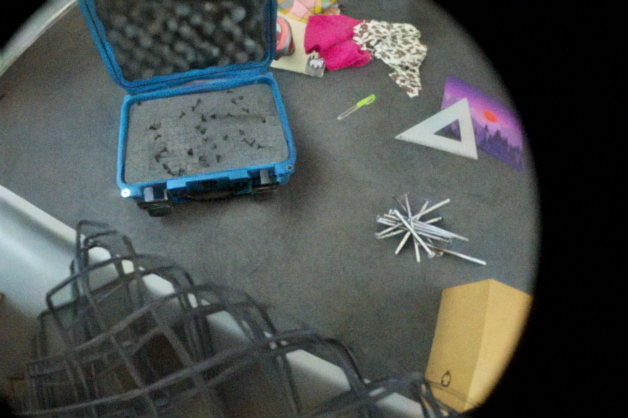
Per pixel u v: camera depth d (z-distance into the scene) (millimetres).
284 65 682
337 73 671
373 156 576
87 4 400
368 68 675
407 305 464
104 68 726
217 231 531
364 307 468
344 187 552
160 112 559
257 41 521
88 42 784
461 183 544
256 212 542
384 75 665
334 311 468
